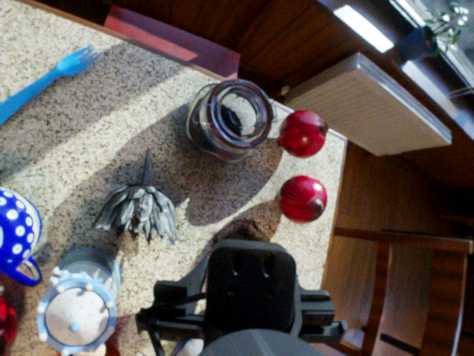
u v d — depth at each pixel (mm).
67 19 304
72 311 187
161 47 639
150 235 328
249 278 133
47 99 291
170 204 297
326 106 1120
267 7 581
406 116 1005
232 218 389
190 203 363
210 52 698
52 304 188
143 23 621
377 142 1317
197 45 683
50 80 283
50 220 285
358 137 1325
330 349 1416
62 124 298
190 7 881
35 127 283
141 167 338
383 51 836
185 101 370
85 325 189
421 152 1523
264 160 420
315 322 194
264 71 1181
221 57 712
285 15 824
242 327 131
